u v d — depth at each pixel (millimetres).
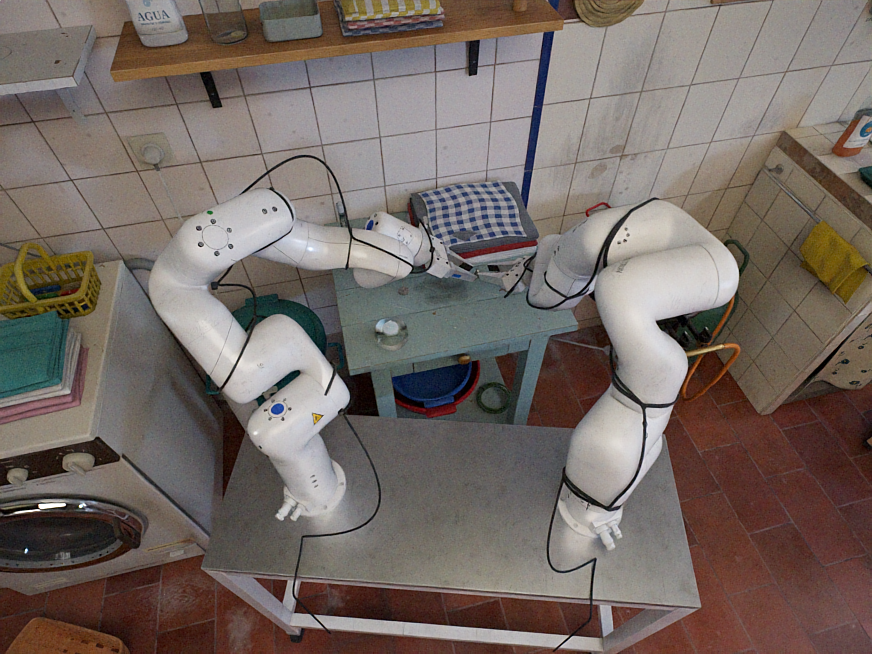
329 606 1658
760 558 1733
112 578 1713
